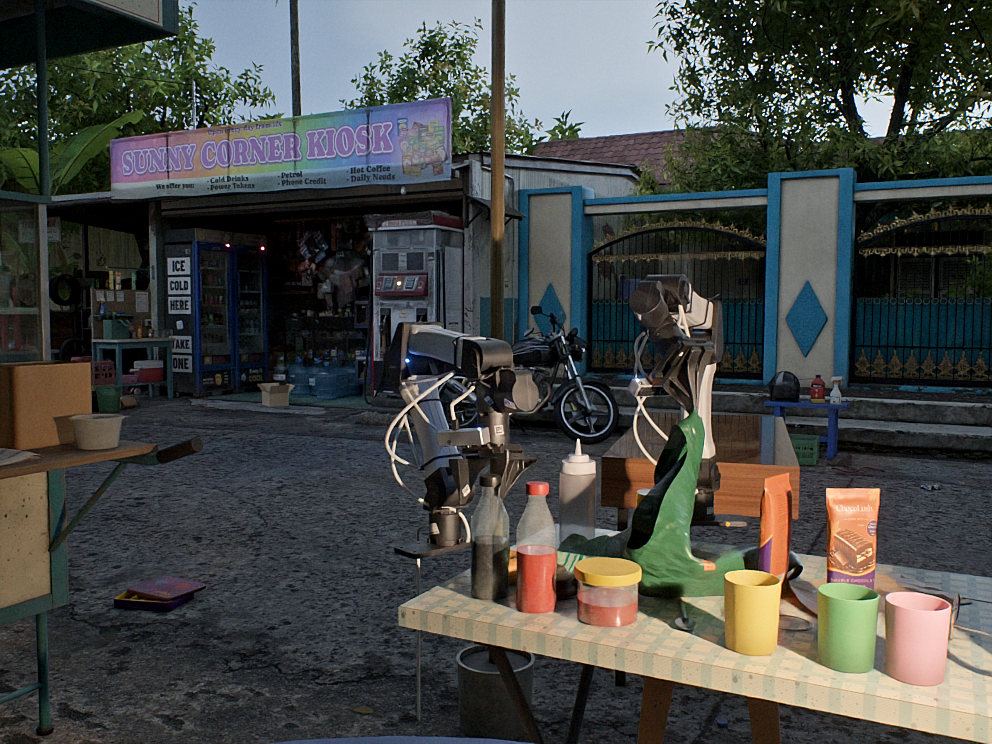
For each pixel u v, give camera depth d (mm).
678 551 1357
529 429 8704
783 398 7342
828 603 1110
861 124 9802
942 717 1007
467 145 22895
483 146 24044
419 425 1703
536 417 8819
